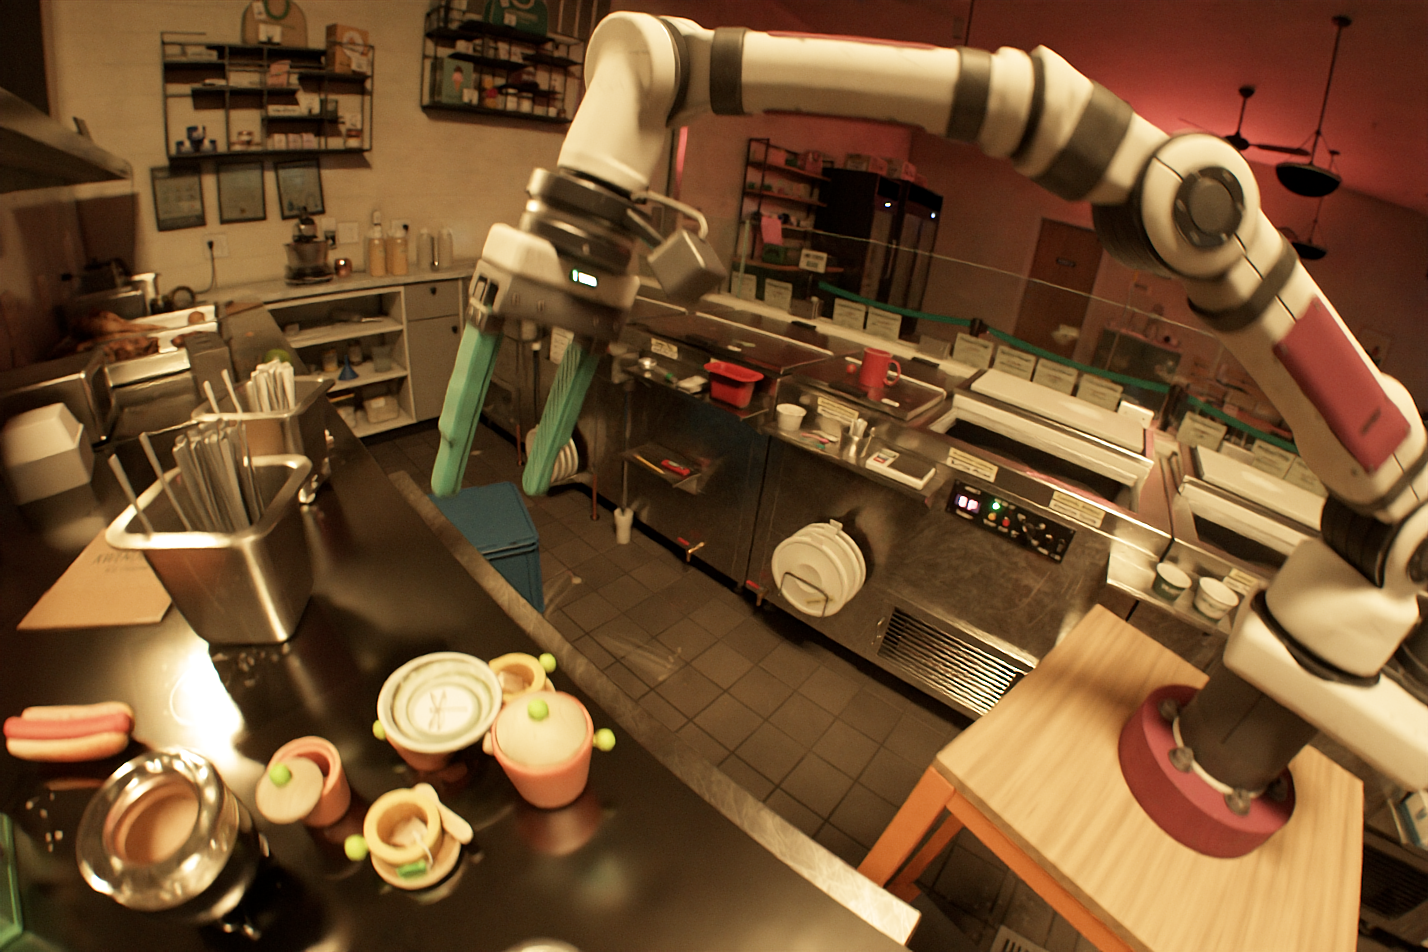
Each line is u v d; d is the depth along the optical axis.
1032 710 0.439
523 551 1.580
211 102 1.576
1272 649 0.269
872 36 4.375
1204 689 0.346
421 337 2.558
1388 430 0.187
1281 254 0.180
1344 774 0.337
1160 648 0.525
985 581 1.277
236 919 0.199
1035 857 0.316
